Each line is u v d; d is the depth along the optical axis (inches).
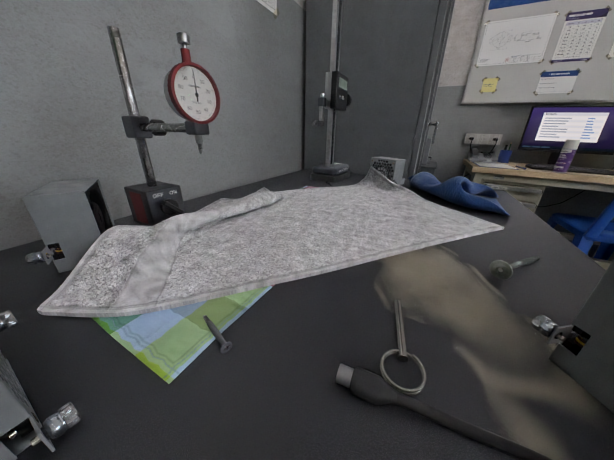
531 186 57.24
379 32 26.83
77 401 4.42
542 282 8.51
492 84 69.60
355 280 8.40
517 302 7.45
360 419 4.29
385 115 29.57
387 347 5.78
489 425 4.22
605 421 4.27
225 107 22.66
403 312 6.94
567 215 58.47
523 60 64.63
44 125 12.25
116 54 10.02
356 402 4.57
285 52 29.07
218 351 5.56
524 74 65.53
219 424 4.16
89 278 7.44
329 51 30.19
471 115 75.17
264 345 5.76
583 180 51.00
